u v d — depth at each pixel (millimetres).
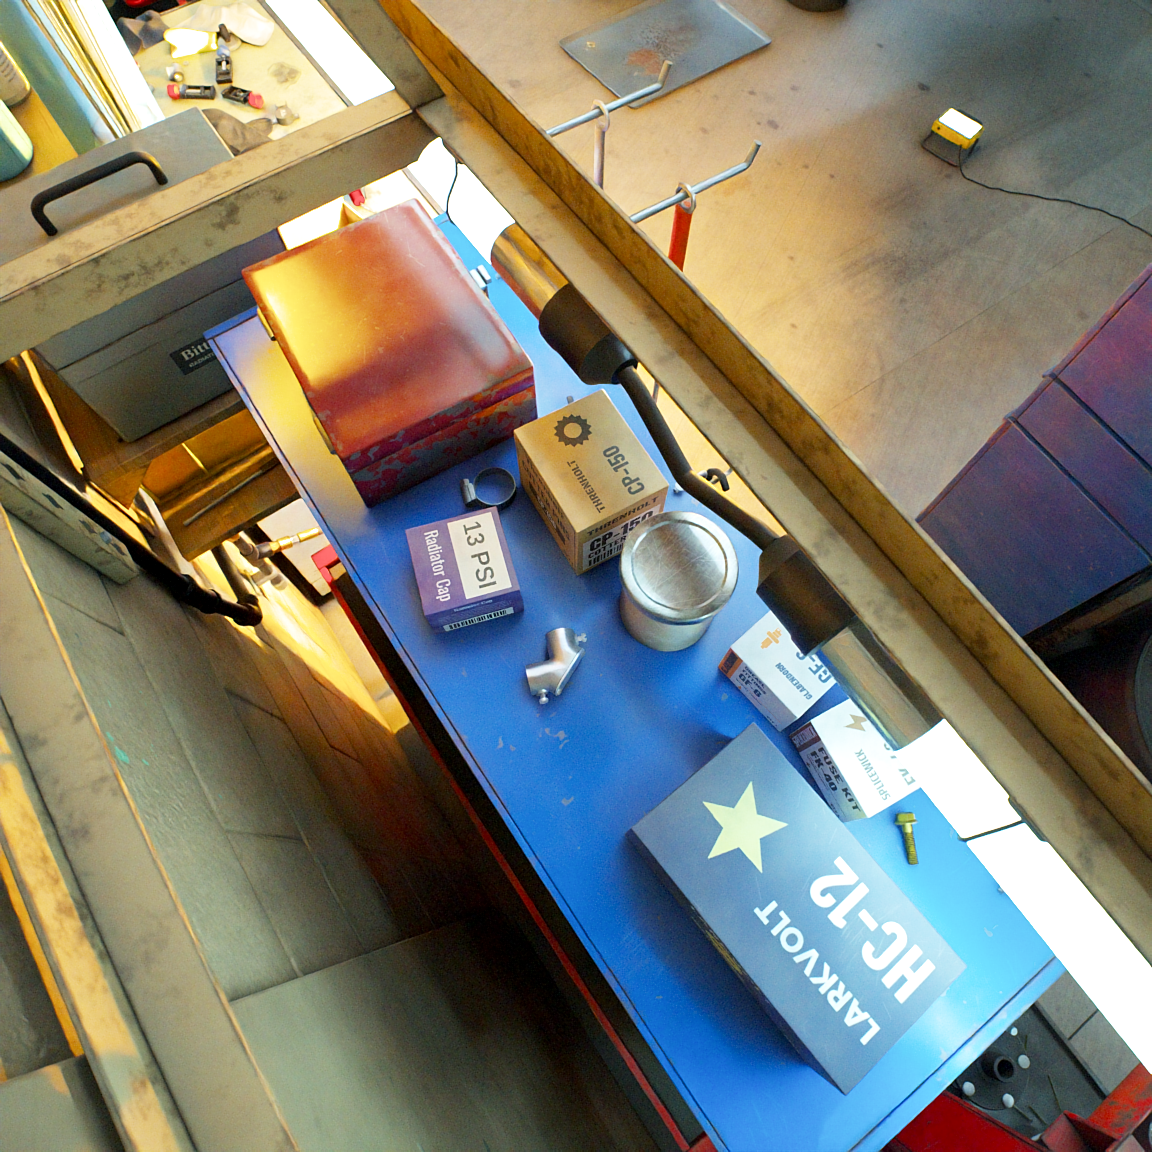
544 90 3317
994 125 3306
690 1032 508
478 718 585
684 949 527
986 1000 518
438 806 2179
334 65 621
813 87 3366
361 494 624
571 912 536
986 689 386
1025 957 528
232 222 526
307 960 616
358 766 1378
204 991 328
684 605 526
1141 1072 801
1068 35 3570
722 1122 489
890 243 3022
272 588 1696
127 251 496
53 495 635
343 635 2372
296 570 2417
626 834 539
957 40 3526
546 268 525
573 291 512
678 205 513
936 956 460
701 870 477
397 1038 650
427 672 597
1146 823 345
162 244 507
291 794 866
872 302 2905
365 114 539
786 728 586
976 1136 846
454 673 597
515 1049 1060
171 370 767
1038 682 359
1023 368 2807
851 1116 491
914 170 3183
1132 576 2321
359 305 623
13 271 481
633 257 467
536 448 575
